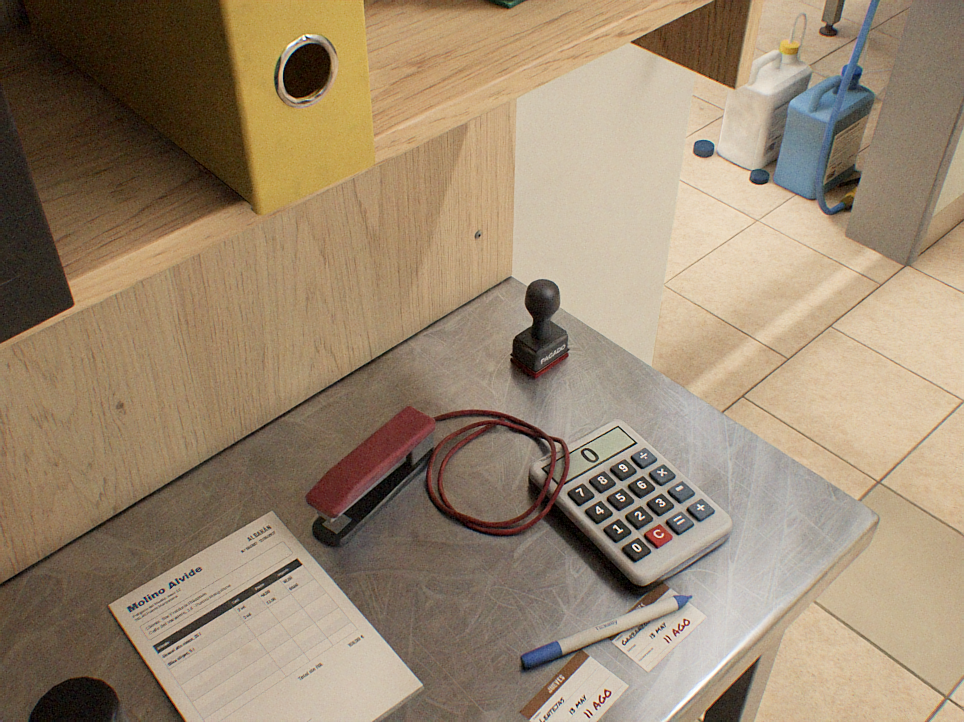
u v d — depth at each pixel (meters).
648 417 0.996
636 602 0.851
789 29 3.237
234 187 0.514
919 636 1.730
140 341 0.834
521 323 1.091
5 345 0.467
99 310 0.792
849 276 2.390
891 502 1.928
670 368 2.177
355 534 0.895
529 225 1.230
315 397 1.015
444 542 0.893
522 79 0.617
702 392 2.127
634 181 1.340
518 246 1.236
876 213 2.403
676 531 0.870
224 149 0.502
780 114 2.618
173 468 0.931
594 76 1.173
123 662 0.812
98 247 0.491
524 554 0.884
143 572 0.871
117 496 0.901
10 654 0.818
